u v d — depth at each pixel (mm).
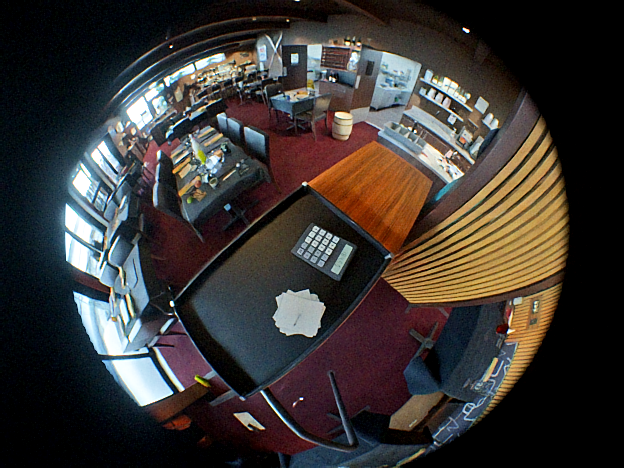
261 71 3652
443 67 876
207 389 662
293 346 289
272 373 248
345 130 2429
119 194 966
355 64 1901
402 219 464
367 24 863
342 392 753
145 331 435
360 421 328
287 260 384
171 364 771
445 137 1717
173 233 1651
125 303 476
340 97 2826
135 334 313
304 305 308
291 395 725
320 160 2346
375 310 1107
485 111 865
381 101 3348
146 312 586
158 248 1515
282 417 204
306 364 887
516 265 197
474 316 428
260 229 418
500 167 164
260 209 1885
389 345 958
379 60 1620
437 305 774
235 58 3779
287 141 2581
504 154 133
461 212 368
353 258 394
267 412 586
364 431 231
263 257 383
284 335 300
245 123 3020
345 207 471
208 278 343
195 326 275
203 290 326
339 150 2505
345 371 860
